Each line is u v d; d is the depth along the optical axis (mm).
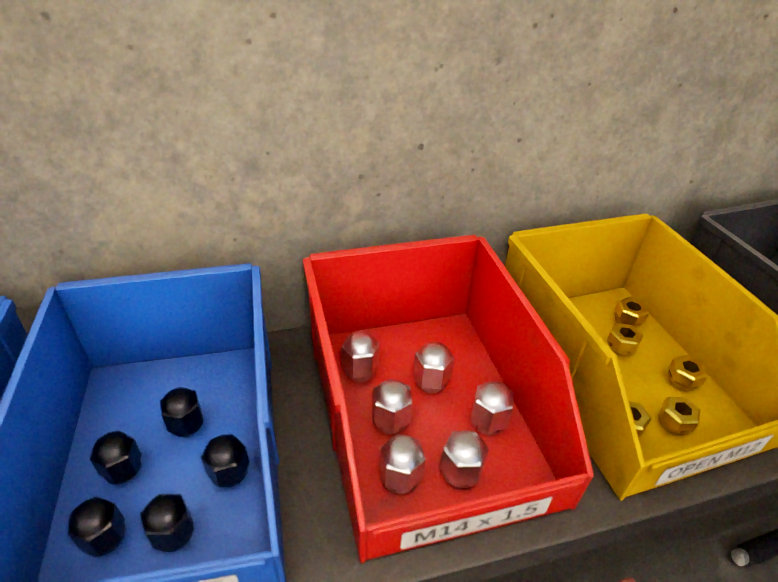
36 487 261
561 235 385
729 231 430
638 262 425
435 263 373
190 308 343
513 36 311
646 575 684
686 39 340
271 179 331
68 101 272
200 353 370
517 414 340
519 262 369
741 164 426
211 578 235
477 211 388
